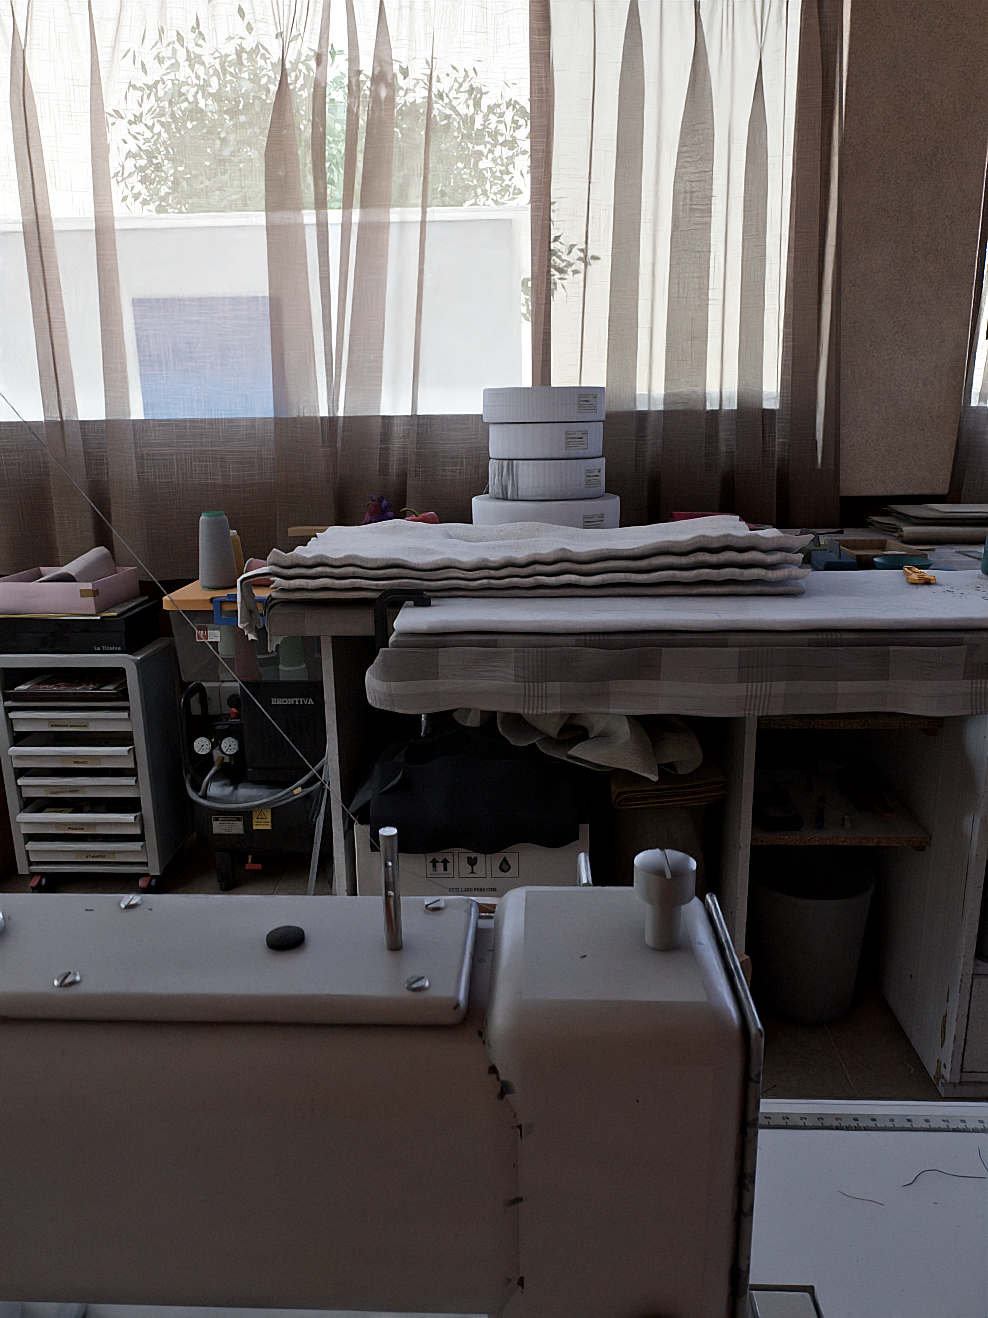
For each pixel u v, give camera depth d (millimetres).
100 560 2349
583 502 2060
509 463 2104
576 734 1642
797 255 2257
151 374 2360
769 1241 466
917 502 2462
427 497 2417
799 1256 458
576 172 2231
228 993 278
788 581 1449
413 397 2371
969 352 2402
